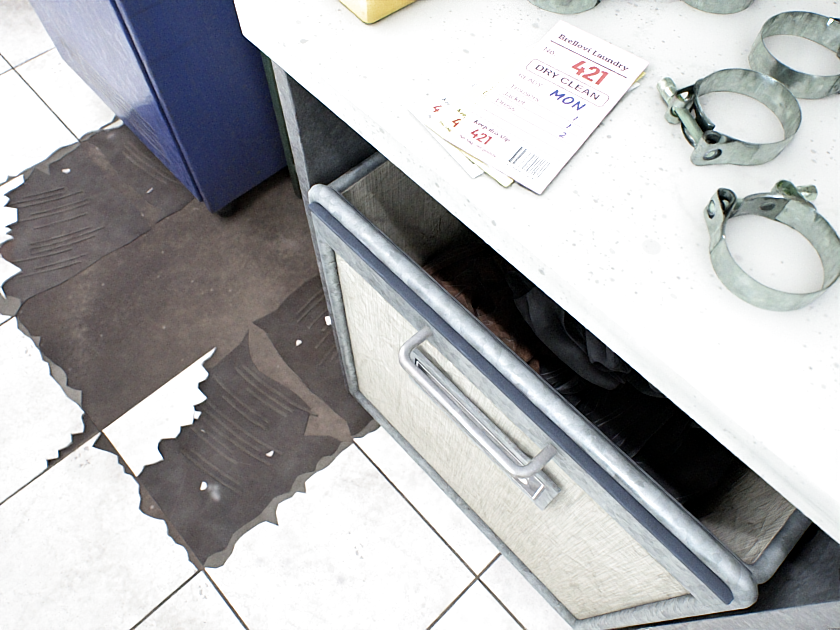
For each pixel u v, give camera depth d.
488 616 1.073
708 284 0.387
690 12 0.504
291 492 1.166
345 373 1.163
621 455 0.534
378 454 1.197
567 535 0.756
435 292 0.600
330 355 1.296
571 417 0.546
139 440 1.200
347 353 1.009
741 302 0.382
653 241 0.401
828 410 0.351
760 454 0.353
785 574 0.533
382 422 1.135
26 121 1.561
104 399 1.241
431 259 1.006
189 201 1.467
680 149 0.437
